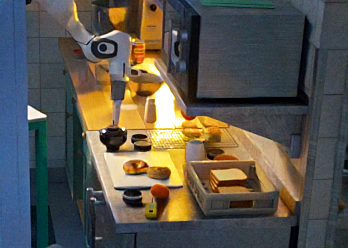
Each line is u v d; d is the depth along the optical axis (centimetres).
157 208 337.2
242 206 340.7
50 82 566.9
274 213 340.7
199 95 320.2
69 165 566.1
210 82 318.9
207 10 314.5
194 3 323.5
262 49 317.2
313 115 320.0
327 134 324.1
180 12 324.7
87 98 453.1
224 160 362.2
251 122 327.6
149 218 332.3
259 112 320.3
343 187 383.8
